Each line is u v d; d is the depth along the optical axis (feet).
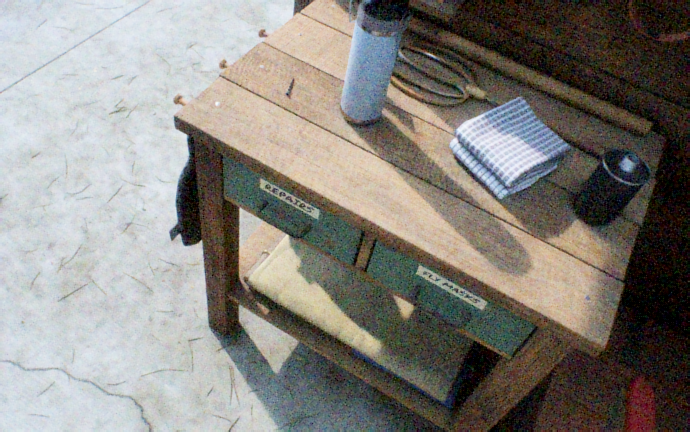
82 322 5.543
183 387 5.299
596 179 3.179
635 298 5.055
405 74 3.982
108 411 5.081
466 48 4.115
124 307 5.696
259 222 6.548
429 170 3.452
